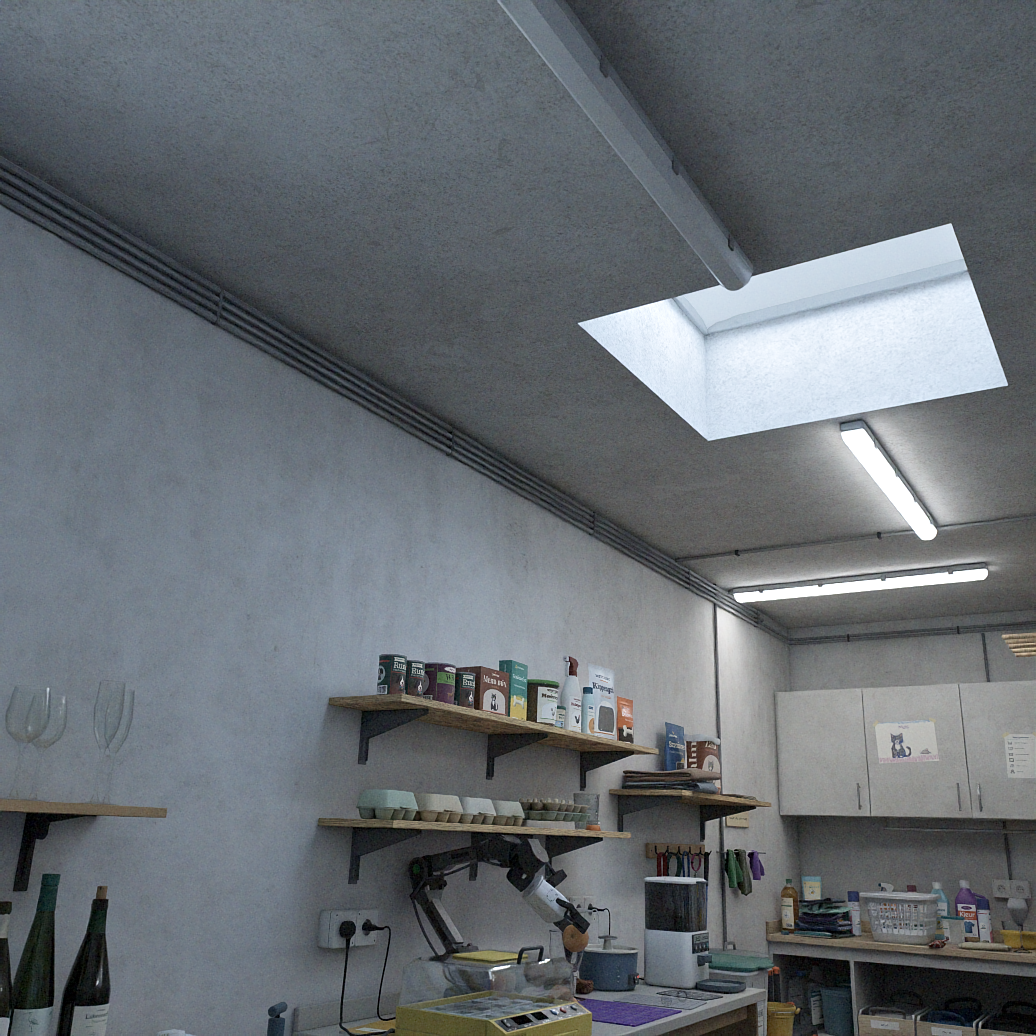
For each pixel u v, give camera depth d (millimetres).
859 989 4870
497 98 1809
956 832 5307
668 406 3057
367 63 1738
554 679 3610
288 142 1944
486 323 2602
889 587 4794
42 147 1984
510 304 2505
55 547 1998
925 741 5184
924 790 5123
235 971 2230
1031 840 5115
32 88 1825
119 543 2126
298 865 2434
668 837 4245
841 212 2097
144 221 2215
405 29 1661
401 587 2927
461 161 1981
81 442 2081
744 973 3418
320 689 2582
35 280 2042
